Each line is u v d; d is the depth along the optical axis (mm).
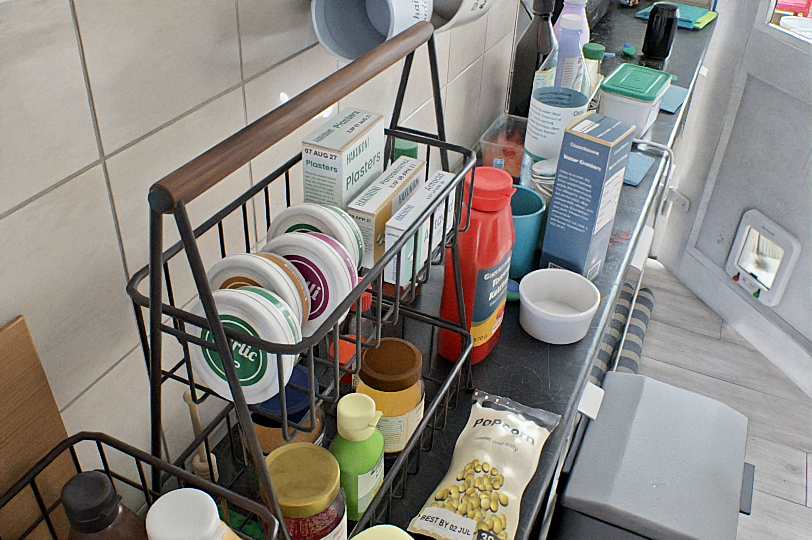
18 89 393
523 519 637
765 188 2118
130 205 502
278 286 452
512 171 1177
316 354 801
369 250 568
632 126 825
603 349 1430
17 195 412
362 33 672
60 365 481
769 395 2083
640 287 2495
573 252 881
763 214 2142
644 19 1947
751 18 2022
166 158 523
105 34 439
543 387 774
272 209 681
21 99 396
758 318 2204
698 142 2313
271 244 489
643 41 1783
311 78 680
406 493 654
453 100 1067
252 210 651
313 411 426
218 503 619
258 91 607
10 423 437
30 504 468
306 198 573
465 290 738
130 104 475
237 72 572
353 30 666
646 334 2289
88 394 515
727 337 2293
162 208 344
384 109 851
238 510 631
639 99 1240
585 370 801
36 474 445
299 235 484
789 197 2041
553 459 698
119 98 465
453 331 719
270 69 615
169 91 506
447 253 729
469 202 614
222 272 469
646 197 1127
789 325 2119
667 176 1280
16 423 442
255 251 674
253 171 633
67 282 467
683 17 1903
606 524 1017
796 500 1777
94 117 451
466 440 670
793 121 1981
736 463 1091
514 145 1257
